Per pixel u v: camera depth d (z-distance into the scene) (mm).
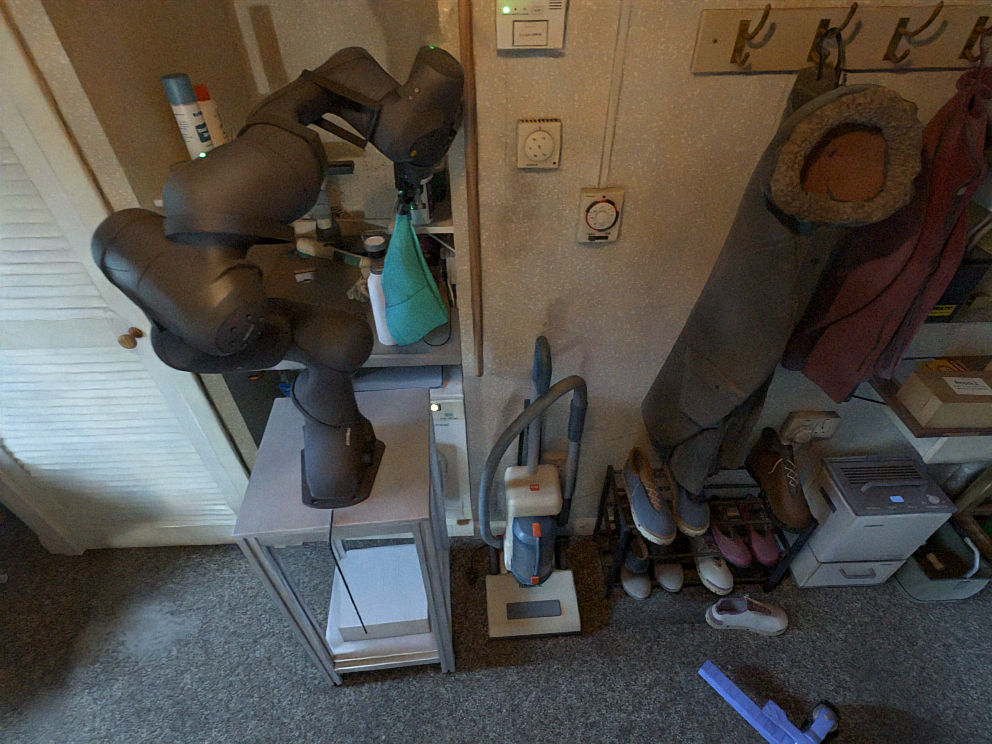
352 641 1551
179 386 1390
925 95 992
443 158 1264
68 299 1235
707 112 1000
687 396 1251
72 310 1255
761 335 1035
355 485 1059
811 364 1256
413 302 1175
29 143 989
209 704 1560
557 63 936
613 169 1067
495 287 1246
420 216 1157
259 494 1080
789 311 981
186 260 573
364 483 1088
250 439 1578
